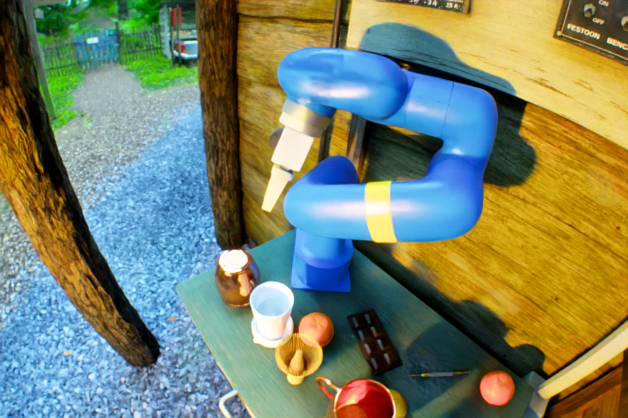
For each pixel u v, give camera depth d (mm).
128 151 2274
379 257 753
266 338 480
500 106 398
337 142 731
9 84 309
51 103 2794
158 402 807
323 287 578
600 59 229
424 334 511
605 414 255
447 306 620
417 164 572
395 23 437
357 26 498
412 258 667
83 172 1943
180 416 788
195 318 498
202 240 1513
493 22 317
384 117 341
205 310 516
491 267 498
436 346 489
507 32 309
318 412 383
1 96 302
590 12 188
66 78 5175
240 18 877
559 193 360
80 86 4416
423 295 669
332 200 347
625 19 169
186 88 4111
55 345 867
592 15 198
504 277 480
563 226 375
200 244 1480
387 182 317
